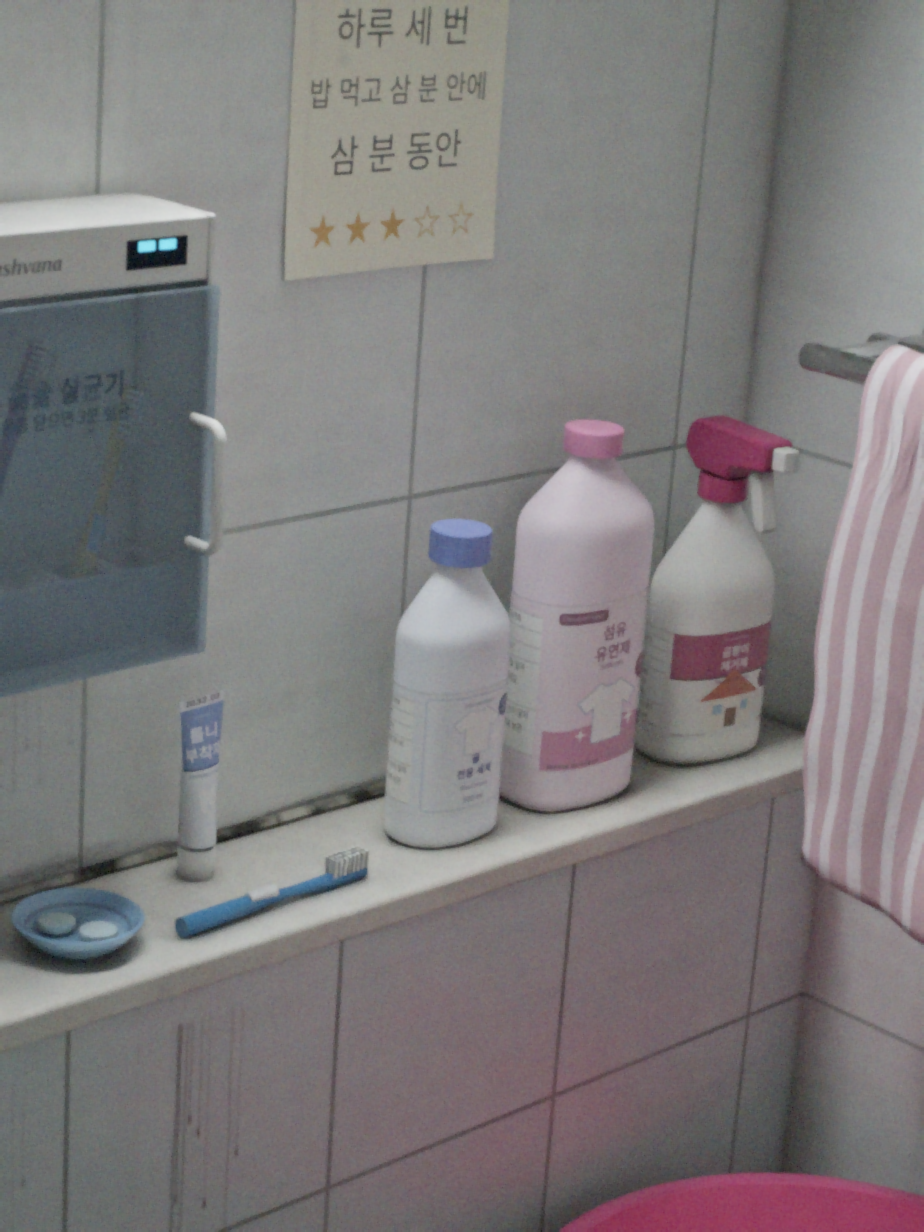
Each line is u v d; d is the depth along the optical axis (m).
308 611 1.655
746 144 1.819
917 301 1.775
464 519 1.729
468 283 1.672
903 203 1.770
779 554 1.903
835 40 1.787
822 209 1.820
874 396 1.619
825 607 1.679
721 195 1.816
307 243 1.569
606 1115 1.832
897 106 1.759
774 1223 1.850
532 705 1.707
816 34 1.798
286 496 1.616
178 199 1.496
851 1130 1.946
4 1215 1.468
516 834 1.694
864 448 1.631
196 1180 1.567
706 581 1.787
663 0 1.723
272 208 1.545
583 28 1.680
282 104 1.528
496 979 1.708
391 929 1.625
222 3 1.479
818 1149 1.974
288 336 1.581
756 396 1.893
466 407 1.702
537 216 1.698
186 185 1.497
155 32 1.453
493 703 1.653
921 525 1.615
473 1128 1.734
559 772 1.720
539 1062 1.763
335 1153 1.647
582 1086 1.803
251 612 1.622
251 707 1.644
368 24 1.555
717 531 1.793
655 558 1.875
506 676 1.663
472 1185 1.750
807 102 1.814
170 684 1.593
